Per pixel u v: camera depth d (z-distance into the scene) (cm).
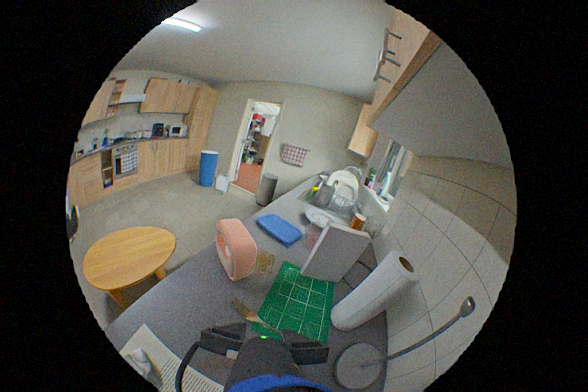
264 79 200.7
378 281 20.1
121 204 104.3
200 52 79.8
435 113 13.3
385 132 45.4
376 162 150.9
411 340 13.2
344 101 181.4
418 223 36.8
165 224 131.6
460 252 13.8
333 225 32.1
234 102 239.9
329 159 224.4
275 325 23.3
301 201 92.4
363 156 174.0
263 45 85.3
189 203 188.7
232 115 251.9
